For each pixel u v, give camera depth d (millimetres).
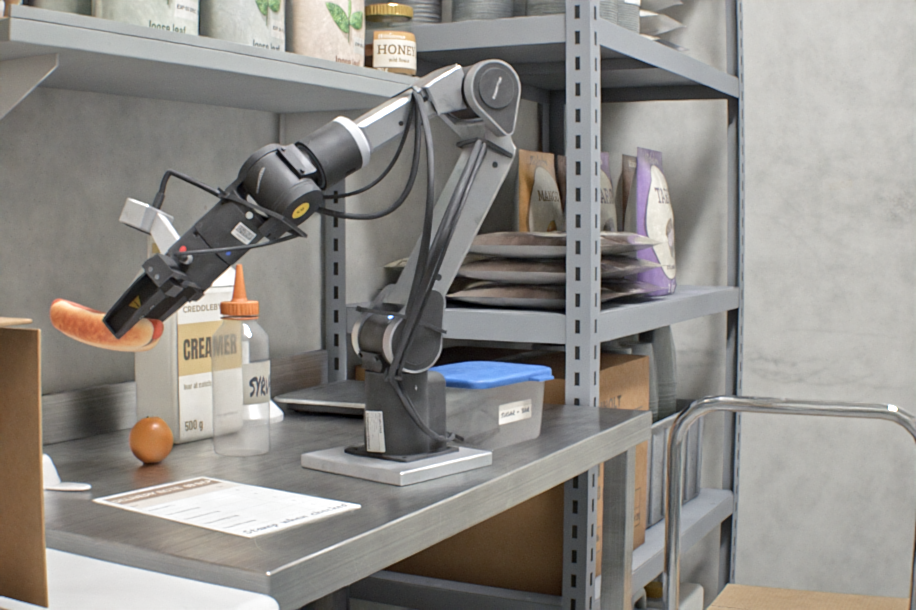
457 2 1899
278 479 1244
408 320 1195
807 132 2588
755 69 2633
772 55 2612
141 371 1448
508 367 1480
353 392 1730
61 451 1370
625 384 2030
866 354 2555
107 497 1137
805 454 2629
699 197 2712
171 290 1178
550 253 1833
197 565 939
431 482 1235
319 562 968
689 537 2262
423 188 2260
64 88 1417
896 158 2500
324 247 1975
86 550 996
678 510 1818
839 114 2552
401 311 1269
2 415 784
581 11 1732
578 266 1758
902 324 2515
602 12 1918
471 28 1818
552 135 2731
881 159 2516
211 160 1711
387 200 2146
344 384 1814
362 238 2077
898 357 2522
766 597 2059
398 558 1081
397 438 1279
